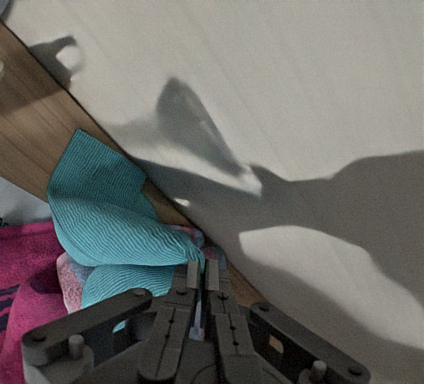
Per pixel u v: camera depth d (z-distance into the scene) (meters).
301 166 0.193
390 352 0.380
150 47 0.183
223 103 0.187
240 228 0.328
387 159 0.149
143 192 0.357
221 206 0.310
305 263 0.305
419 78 0.110
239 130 0.199
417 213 0.165
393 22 0.100
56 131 0.295
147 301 0.151
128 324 0.153
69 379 0.111
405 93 0.118
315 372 0.122
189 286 0.169
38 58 0.278
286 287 0.399
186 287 0.166
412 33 0.099
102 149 0.321
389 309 0.281
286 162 0.198
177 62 0.181
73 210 0.257
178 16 0.152
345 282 0.288
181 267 0.196
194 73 0.180
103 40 0.202
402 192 0.160
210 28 0.148
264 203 0.256
